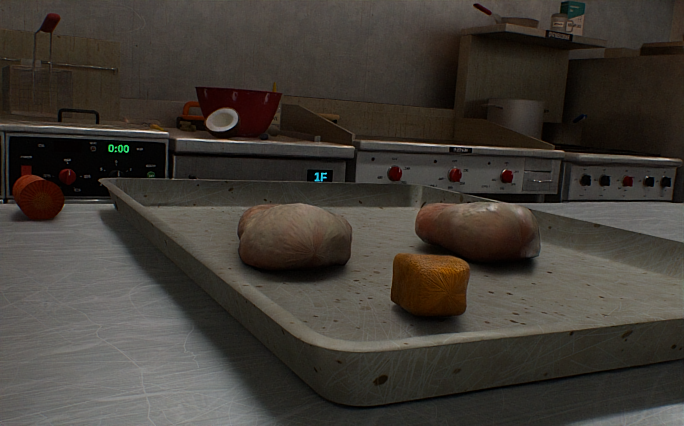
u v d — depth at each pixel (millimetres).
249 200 646
